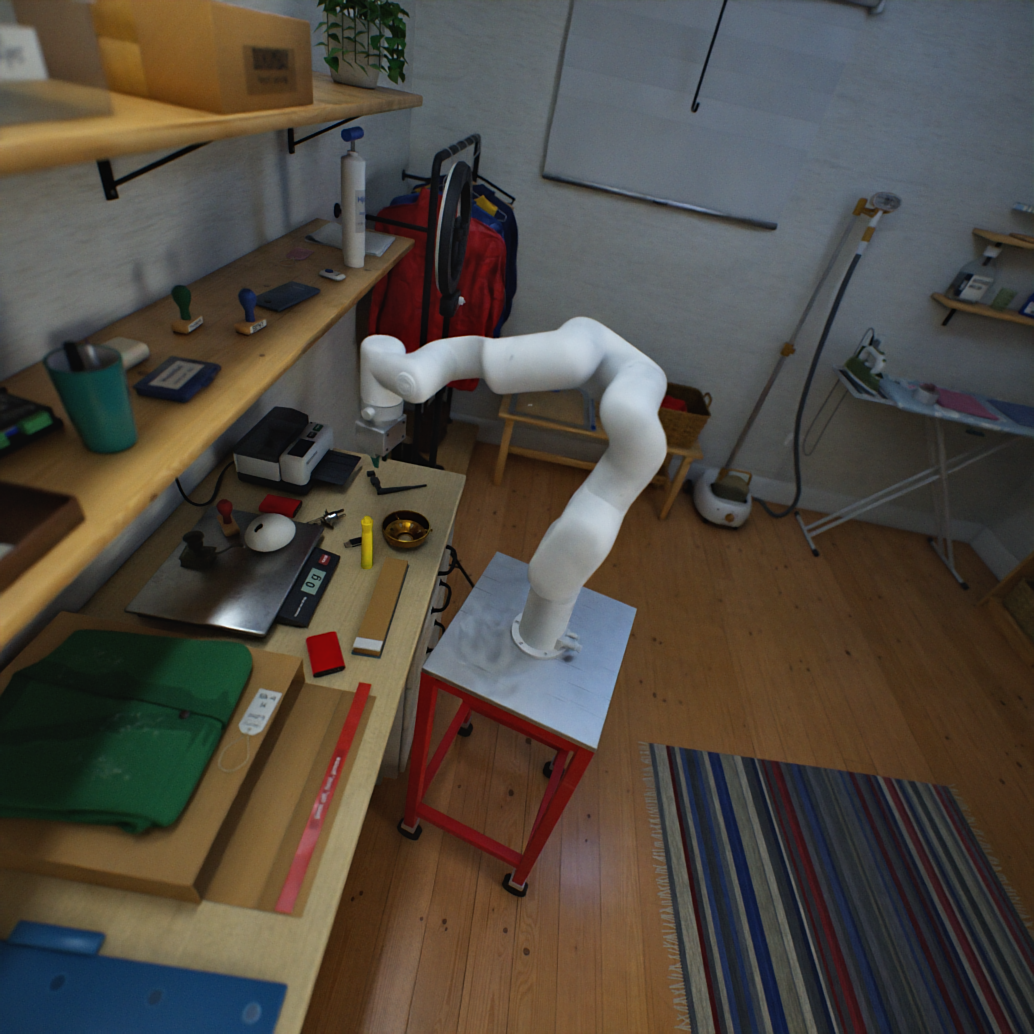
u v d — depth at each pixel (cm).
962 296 243.1
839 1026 142.7
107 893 68.8
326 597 110.0
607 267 262.9
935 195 231.9
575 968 142.5
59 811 67.7
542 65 219.0
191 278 111.1
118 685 78.5
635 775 185.4
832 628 257.5
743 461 320.3
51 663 80.7
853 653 247.4
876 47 205.7
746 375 288.4
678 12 203.8
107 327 90.9
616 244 256.3
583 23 208.3
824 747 206.9
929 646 259.8
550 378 79.7
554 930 148.0
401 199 197.0
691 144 227.5
